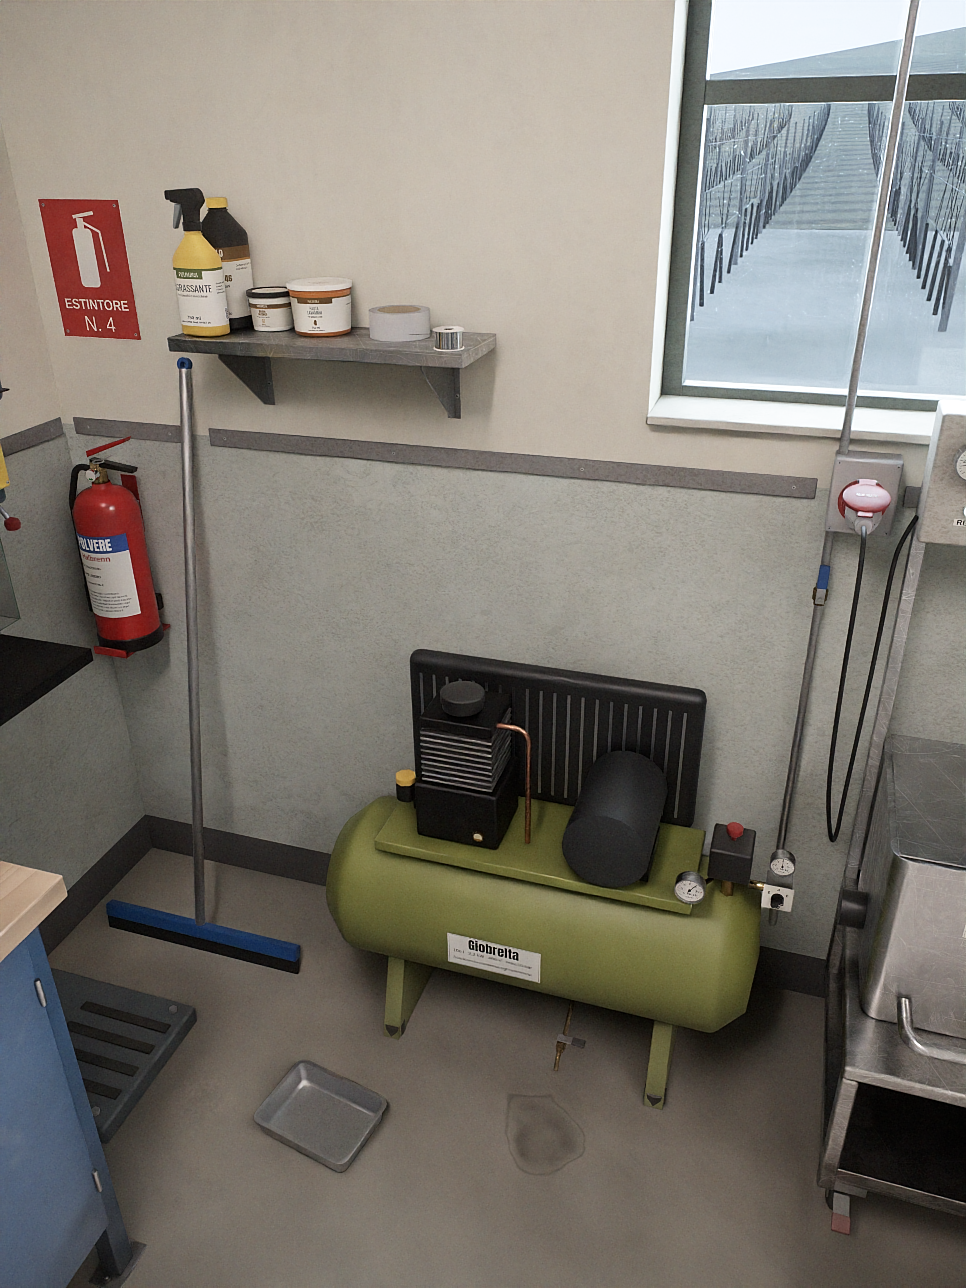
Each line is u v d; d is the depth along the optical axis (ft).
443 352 5.710
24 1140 4.805
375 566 7.276
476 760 6.446
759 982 7.874
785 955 7.674
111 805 8.785
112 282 6.907
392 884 6.864
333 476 7.052
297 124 6.043
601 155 5.590
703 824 7.375
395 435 6.758
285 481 7.196
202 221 6.228
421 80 5.712
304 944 8.320
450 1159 6.568
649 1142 6.660
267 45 5.894
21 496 7.273
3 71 6.485
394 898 6.850
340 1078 6.947
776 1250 6.011
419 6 5.545
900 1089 5.408
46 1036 4.857
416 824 6.972
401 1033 7.461
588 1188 6.376
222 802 8.894
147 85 6.227
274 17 5.812
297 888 8.937
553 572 6.842
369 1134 6.688
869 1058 5.514
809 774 6.912
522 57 5.497
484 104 5.664
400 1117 6.852
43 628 7.675
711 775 7.166
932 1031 5.660
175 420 7.260
